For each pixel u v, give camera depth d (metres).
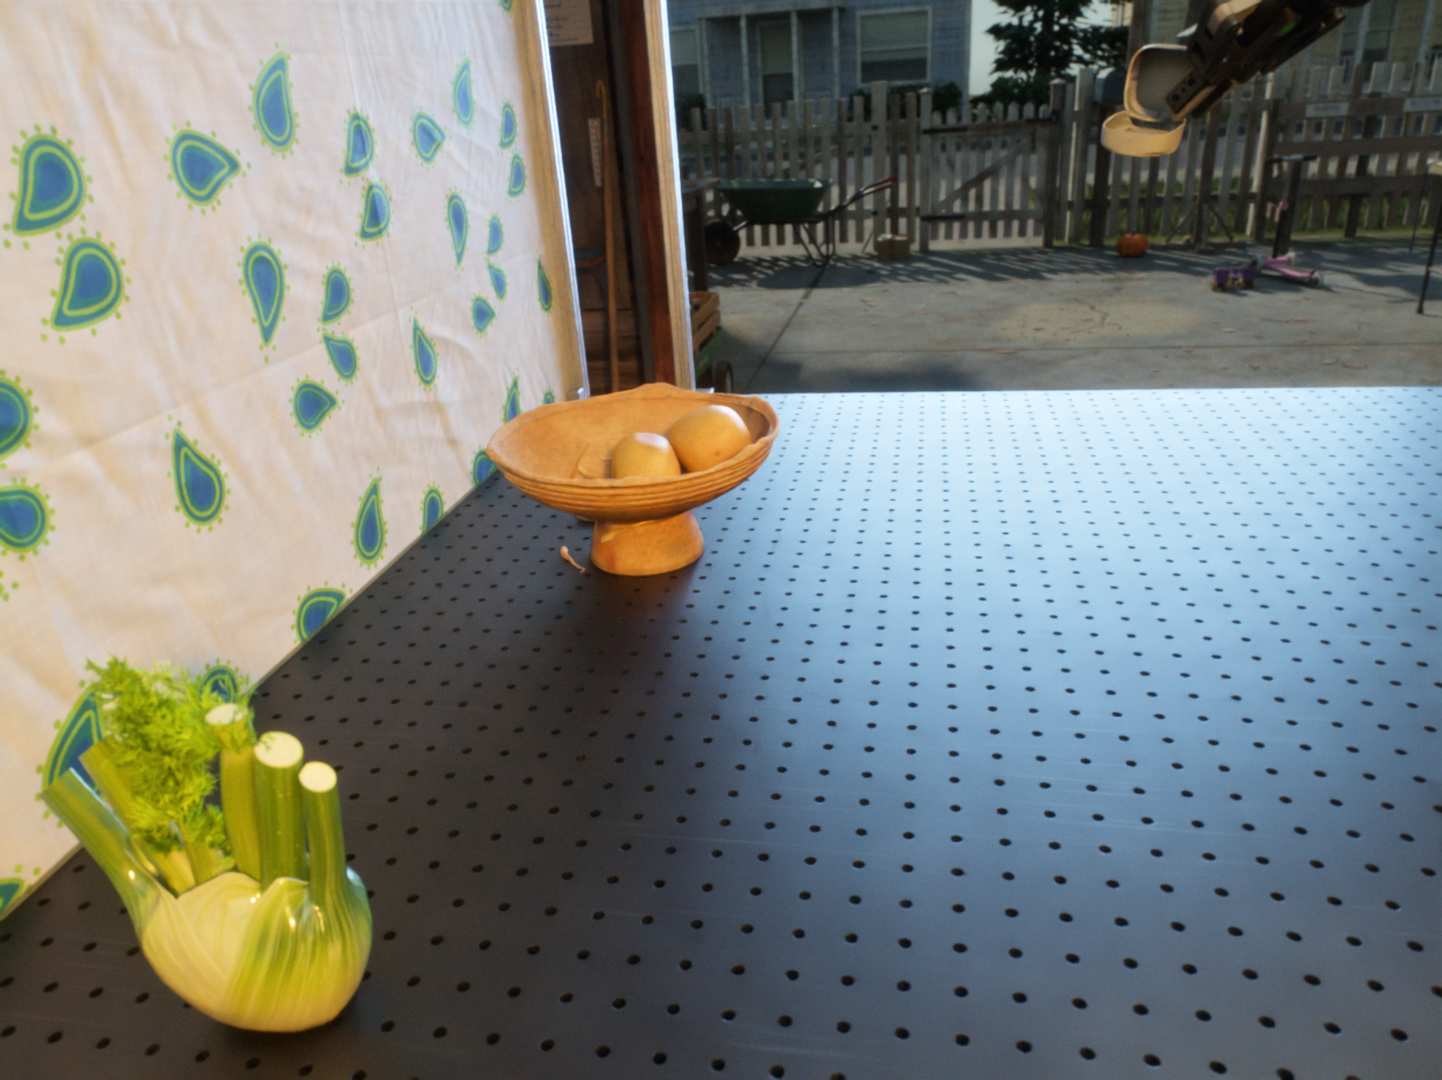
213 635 0.687
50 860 0.561
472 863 0.549
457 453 1.040
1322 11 0.685
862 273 7.187
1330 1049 0.415
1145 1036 0.426
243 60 0.707
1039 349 4.959
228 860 0.435
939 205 7.772
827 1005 0.450
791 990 0.459
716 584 0.838
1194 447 1.058
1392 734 0.600
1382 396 1.170
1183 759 0.591
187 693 0.414
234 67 0.698
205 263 0.674
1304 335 4.880
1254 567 0.804
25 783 0.545
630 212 3.102
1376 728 0.606
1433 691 0.637
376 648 0.775
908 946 0.483
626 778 0.608
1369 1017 0.427
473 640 0.777
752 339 5.544
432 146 0.977
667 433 0.958
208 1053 0.451
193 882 0.444
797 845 0.546
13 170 0.531
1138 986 0.449
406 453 0.938
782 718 0.655
